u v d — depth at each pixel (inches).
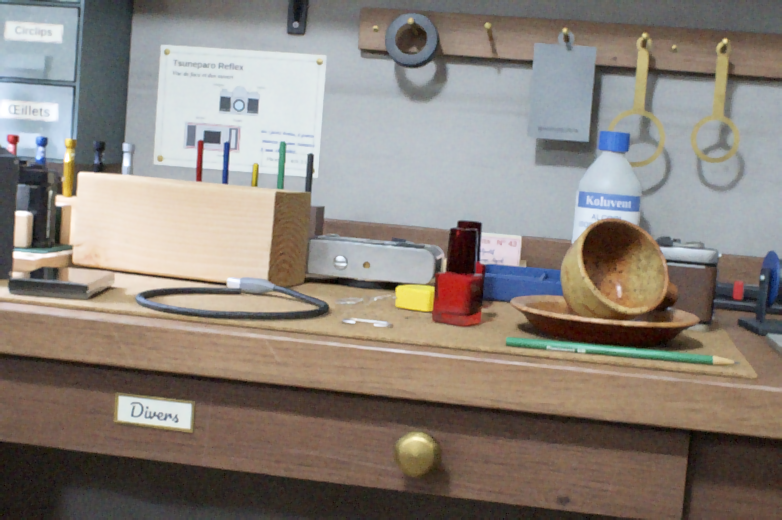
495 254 54.18
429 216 59.19
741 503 35.53
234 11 59.95
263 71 59.88
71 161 53.52
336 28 59.20
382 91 59.08
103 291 40.97
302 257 47.12
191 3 60.27
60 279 39.07
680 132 56.97
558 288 46.29
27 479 63.68
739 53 55.66
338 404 36.43
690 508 35.78
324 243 47.59
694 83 56.69
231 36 60.07
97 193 46.42
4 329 36.92
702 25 56.43
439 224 59.14
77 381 37.72
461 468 35.98
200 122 60.60
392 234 58.67
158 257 45.66
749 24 56.09
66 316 36.58
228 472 61.86
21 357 37.97
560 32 56.88
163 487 62.49
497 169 58.48
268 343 35.61
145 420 37.44
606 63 56.66
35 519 63.79
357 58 59.15
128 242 46.05
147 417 37.42
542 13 57.57
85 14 55.28
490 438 35.78
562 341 37.84
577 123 55.95
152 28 60.69
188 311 36.93
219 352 35.88
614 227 39.57
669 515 35.11
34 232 46.90
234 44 60.08
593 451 35.32
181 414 37.24
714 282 42.79
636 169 57.43
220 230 44.84
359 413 36.35
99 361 36.51
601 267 40.79
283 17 59.58
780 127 56.22
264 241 44.30
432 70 58.61
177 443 37.35
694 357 35.40
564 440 35.43
